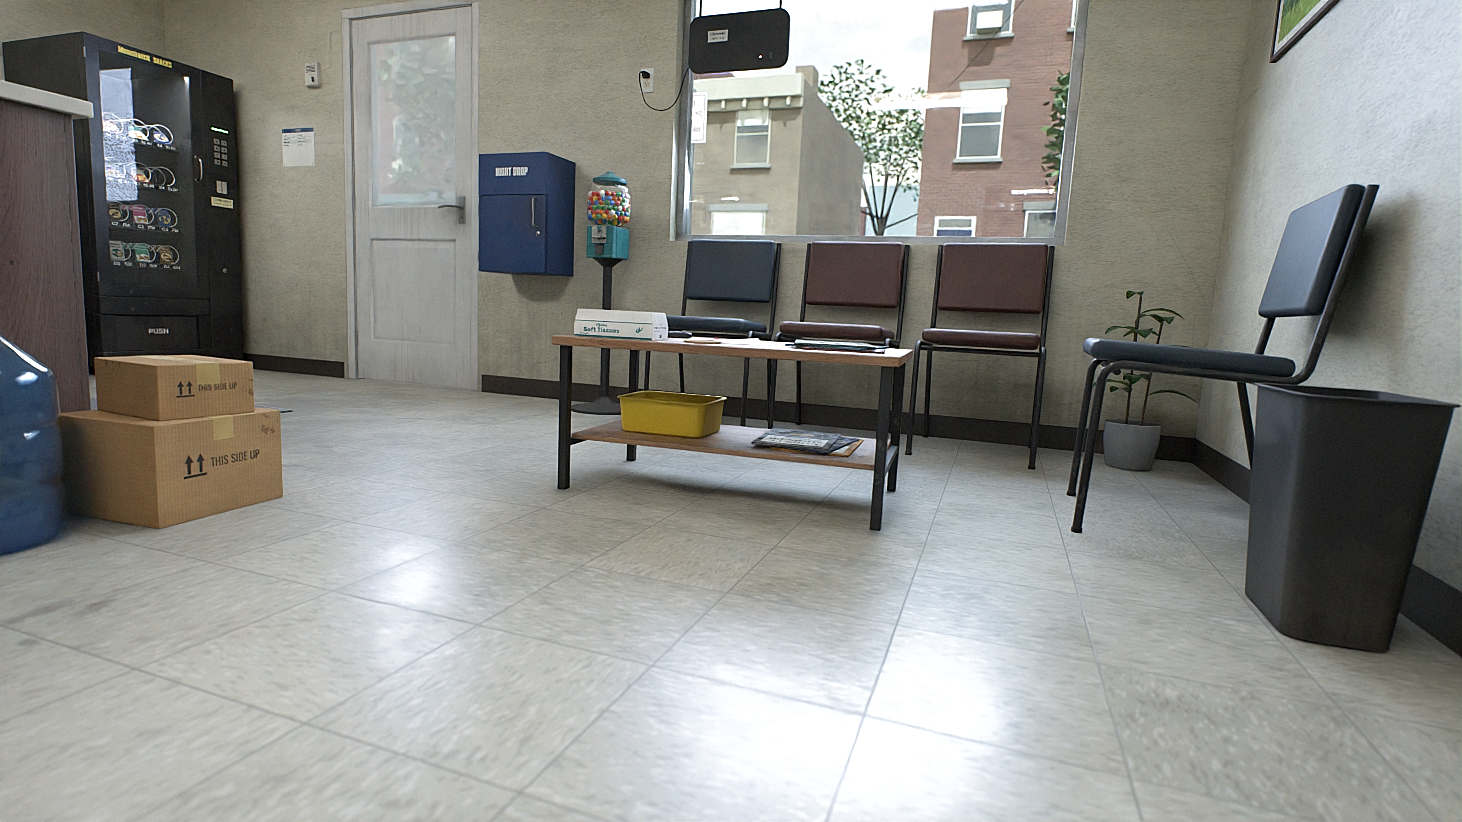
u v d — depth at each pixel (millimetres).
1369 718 989
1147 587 1458
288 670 980
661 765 814
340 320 4421
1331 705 1020
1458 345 1291
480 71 3893
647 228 3646
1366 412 1150
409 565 1386
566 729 874
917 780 809
